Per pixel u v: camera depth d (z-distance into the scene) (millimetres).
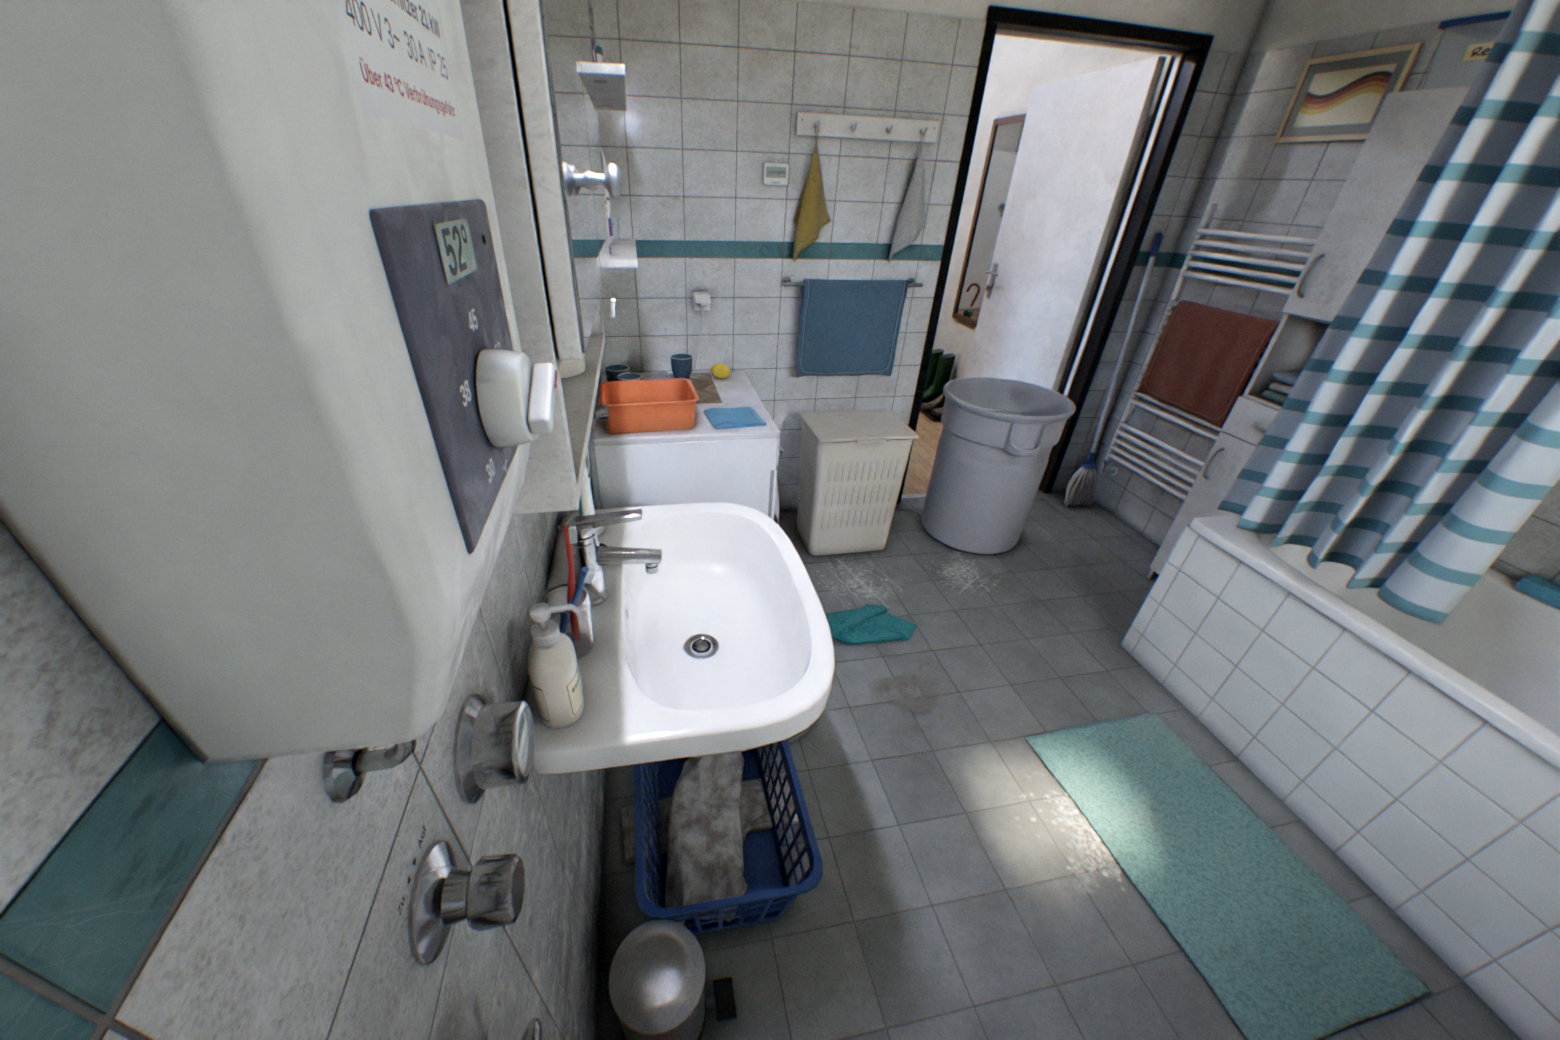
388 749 318
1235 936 1212
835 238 2170
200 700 192
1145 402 2655
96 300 124
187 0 102
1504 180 980
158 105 109
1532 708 1397
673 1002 912
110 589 164
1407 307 1185
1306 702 1433
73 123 107
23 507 146
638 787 1264
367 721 211
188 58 106
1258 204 2075
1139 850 1380
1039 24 1890
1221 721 1672
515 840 643
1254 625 1558
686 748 700
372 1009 319
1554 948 991
